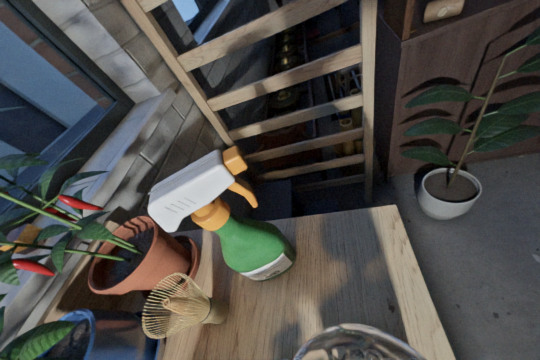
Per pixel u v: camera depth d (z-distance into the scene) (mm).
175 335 314
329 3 515
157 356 287
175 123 645
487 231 949
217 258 368
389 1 721
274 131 1038
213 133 842
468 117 878
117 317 274
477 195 868
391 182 1252
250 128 838
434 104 836
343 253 296
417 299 238
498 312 797
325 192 1381
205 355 283
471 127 917
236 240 219
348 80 1674
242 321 291
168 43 614
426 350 213
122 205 448
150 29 574
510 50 684
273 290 301
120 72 567
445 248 963
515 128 728
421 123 758
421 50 688
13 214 238
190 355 290
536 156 1063
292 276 303
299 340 255
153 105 570
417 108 853
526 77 747
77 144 479
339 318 253
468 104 832
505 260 873
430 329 221
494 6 601
